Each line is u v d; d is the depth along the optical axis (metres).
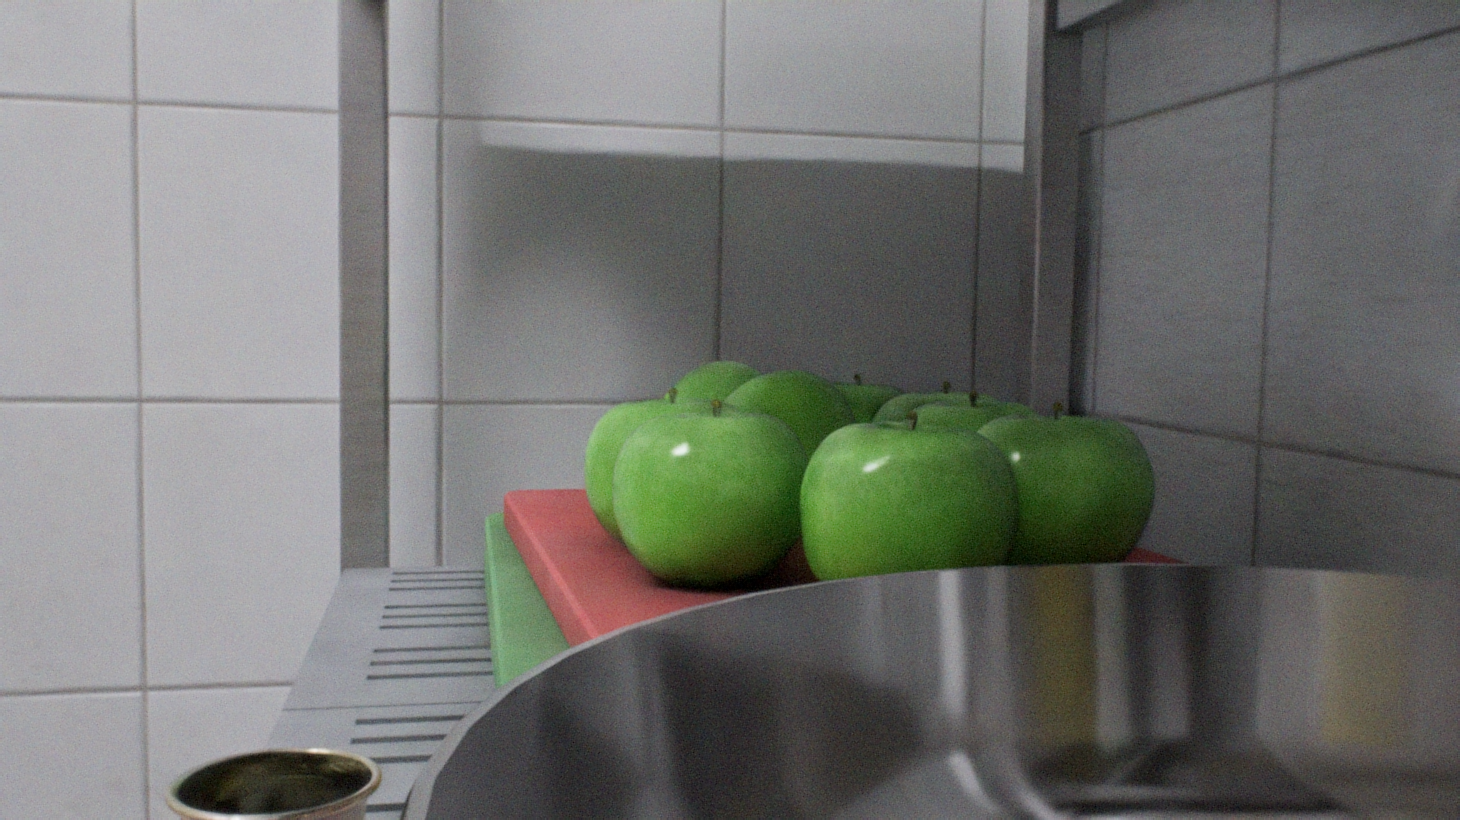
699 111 0.960
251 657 0.926
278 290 0.910
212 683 0.922
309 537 0.927
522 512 0.699
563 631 0.512
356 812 0.284
